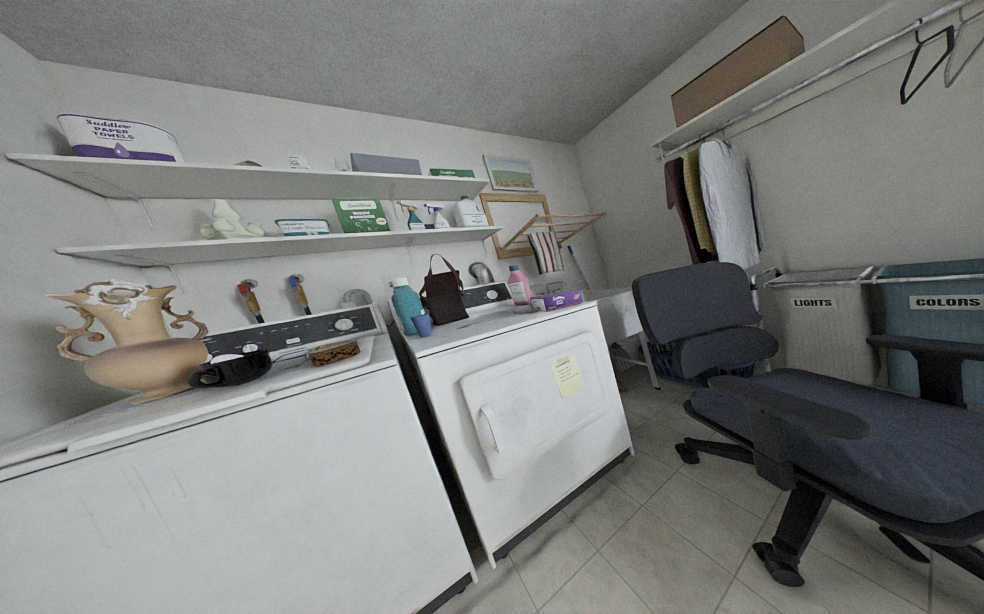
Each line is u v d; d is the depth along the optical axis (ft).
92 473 1.173
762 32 2.844
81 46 2.583
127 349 1.534
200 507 1.336
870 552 1.904
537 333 2.464
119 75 2.889
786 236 3.771
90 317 1.544
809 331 3.124
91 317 1.548
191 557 1.314
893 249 3.048
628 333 4.253
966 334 2.280
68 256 2.247
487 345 2.195
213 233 2.865
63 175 2.344
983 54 2.337
